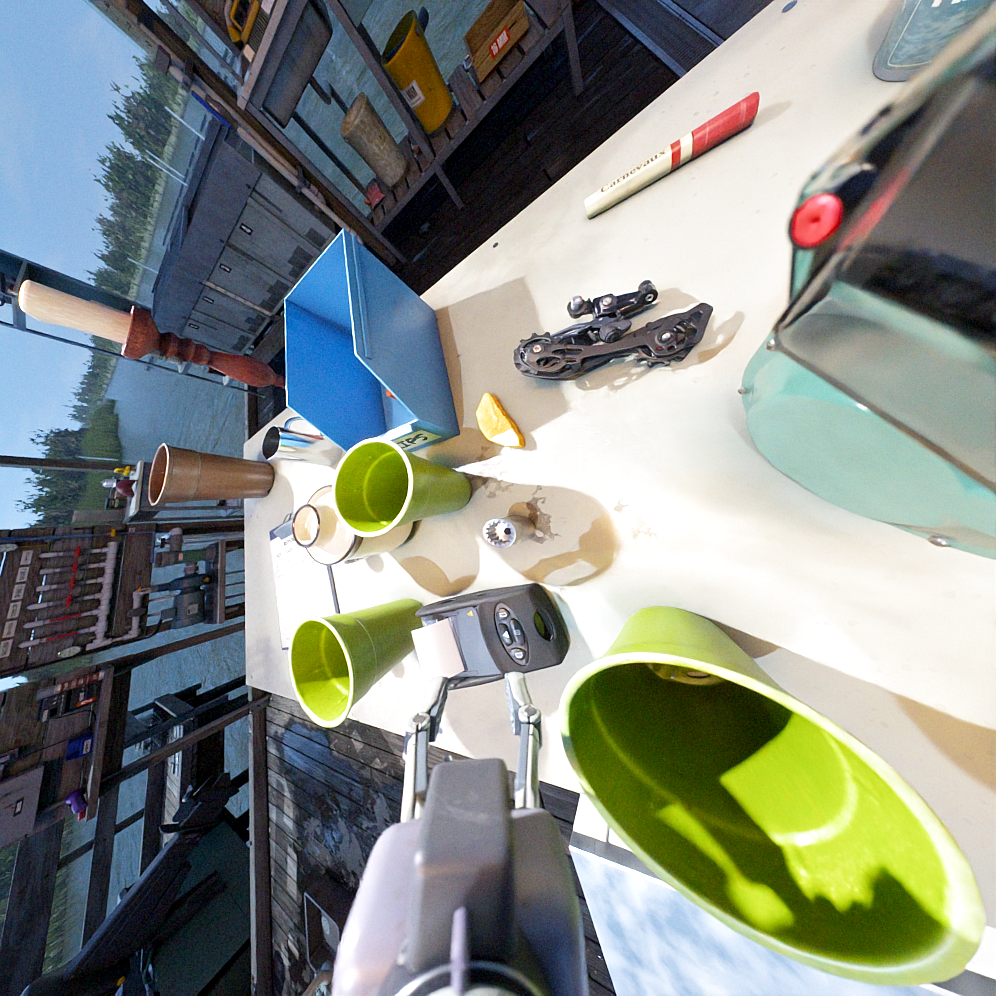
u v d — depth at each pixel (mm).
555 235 284
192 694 3966
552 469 257
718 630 164
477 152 1643
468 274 346
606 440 234
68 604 1639
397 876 63
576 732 126
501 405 296
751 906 91
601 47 1262
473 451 310
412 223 1919
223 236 1525
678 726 155
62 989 1700
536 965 52
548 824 74
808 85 188
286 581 504
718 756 137
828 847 95
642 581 208
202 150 1571
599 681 152
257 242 1589
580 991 53
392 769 1447
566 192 283
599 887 229
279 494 575
